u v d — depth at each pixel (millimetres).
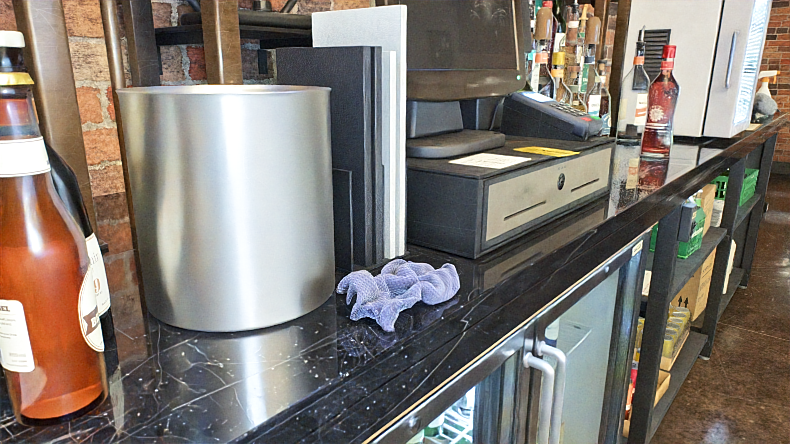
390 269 581
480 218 672
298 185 490
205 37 820
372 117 611
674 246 1460
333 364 444
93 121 996
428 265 617
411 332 498
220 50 809
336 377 425
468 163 735
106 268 654
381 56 598
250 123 449
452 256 699
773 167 7007
